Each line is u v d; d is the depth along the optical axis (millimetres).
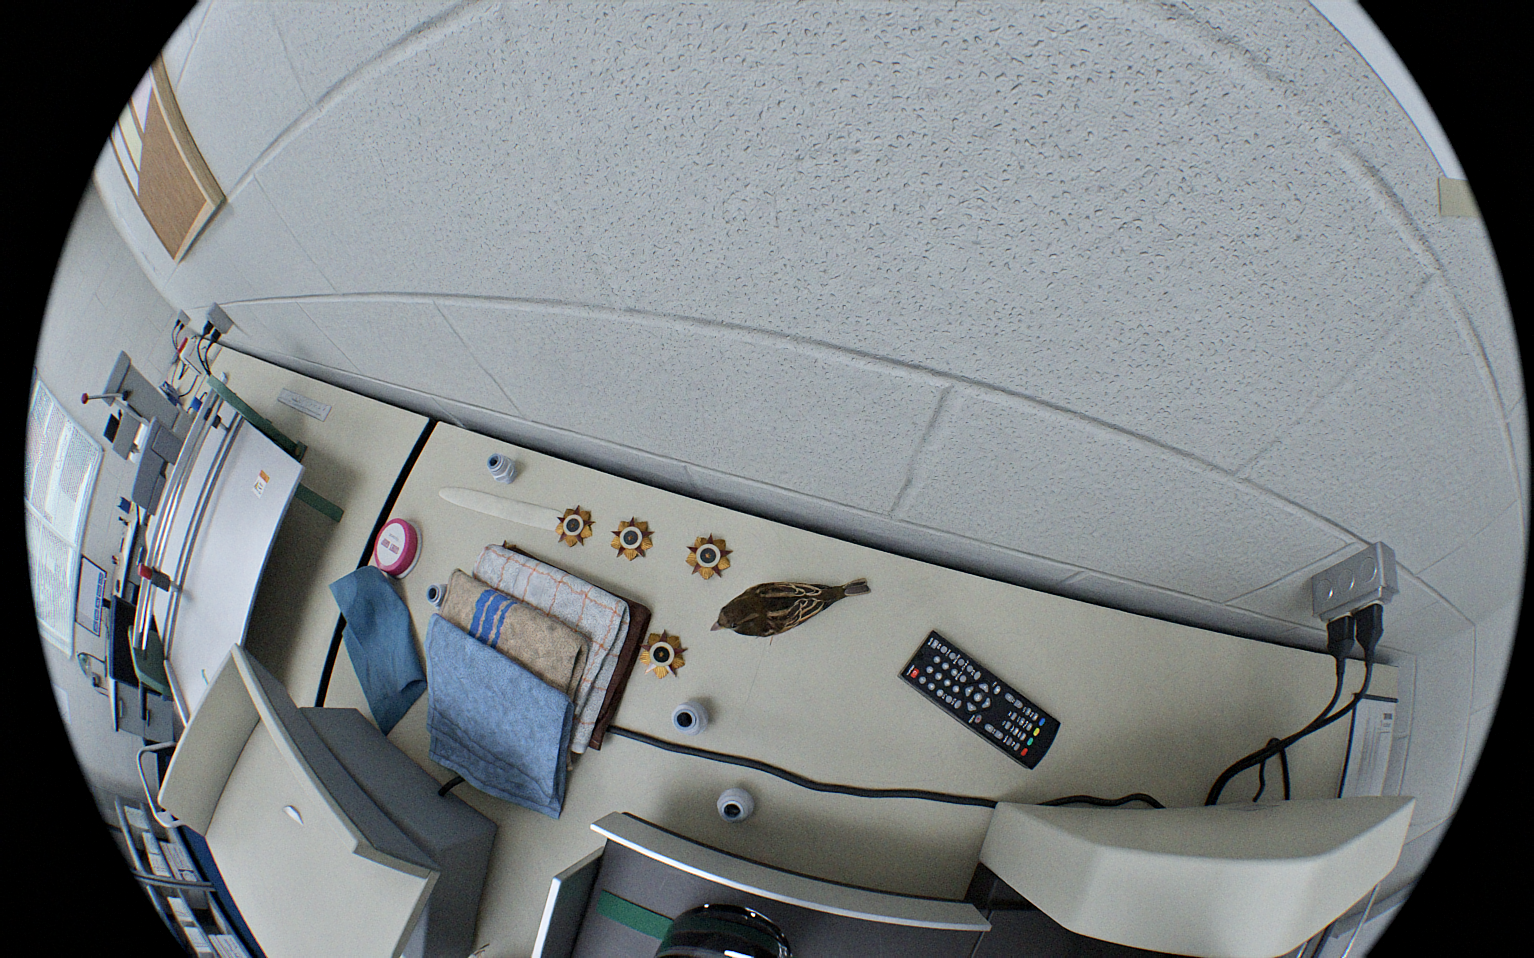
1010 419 248
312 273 307
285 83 91
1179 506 250
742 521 458
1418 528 104
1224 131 70
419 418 545
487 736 343
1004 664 384
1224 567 289
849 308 217
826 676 392
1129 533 304
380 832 171
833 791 342
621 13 103
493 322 319
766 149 151
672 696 389
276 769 198
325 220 226
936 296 192
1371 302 66
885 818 333
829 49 108
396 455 521
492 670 340
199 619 290
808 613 374
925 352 227
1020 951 206
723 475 452
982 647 393
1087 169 113
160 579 256
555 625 369
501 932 270
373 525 476
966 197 144
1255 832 128
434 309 322
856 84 118
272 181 175
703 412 354
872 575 429
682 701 387
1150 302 145
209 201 158
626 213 197
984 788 336
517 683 335
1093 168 111
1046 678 374
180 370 945
